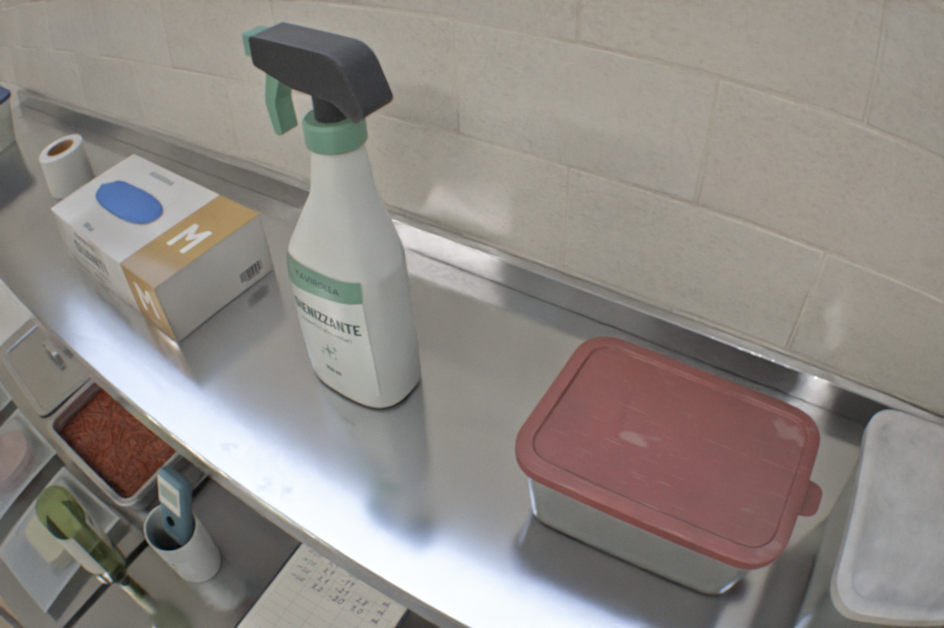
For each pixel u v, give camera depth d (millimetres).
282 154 689
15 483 1051
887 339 427
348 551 407
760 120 395
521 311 575
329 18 538
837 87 350
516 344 546
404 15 497
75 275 628
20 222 716
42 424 1193
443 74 513
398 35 512
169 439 487
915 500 303
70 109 906
